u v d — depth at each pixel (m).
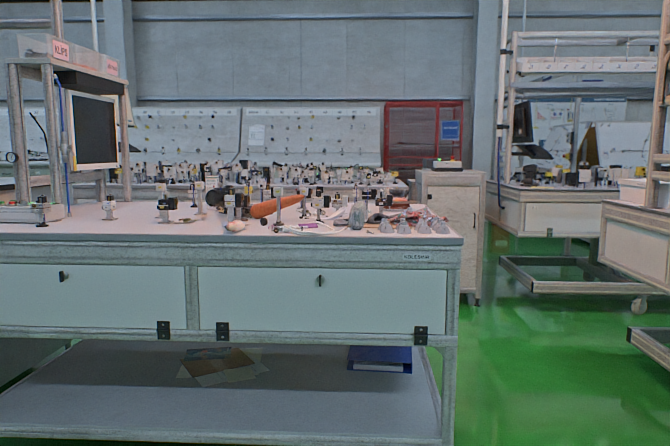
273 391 2.015
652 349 2.461
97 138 2.406
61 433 1.775
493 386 2.499
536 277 4.666
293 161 6.162
